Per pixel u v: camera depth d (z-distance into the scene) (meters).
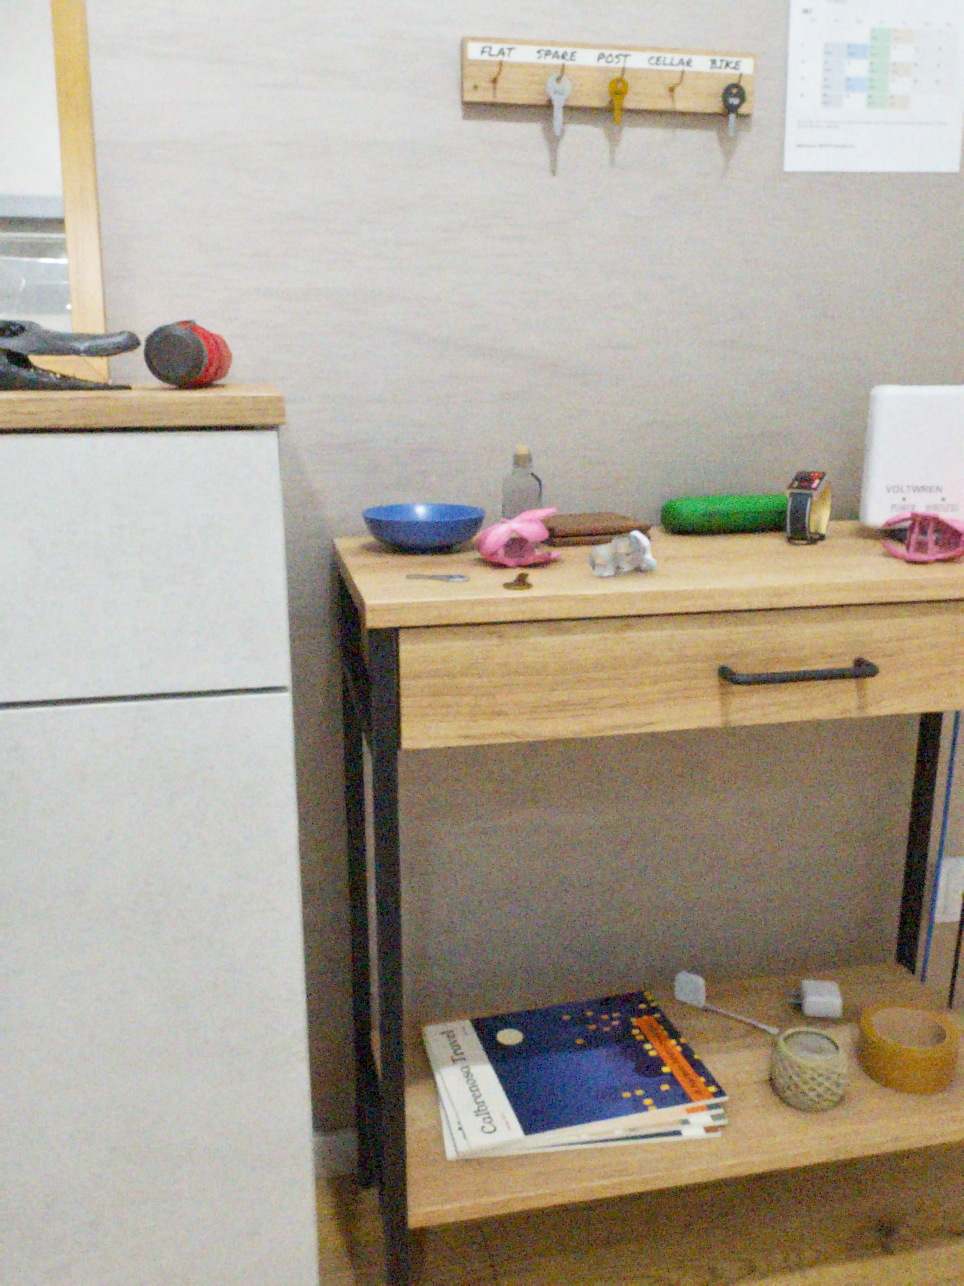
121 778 0.816
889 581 0.954
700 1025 1.313
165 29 1.040
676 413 1.236
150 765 0.818
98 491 0.763
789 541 1.141
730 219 1.195
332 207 1.109
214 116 1.067
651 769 1.339
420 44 1.089
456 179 1.127
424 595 0.885
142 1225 0.911
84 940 0.841
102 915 0.839
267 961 0.876
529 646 0.908
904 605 0.972
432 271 1.144
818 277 1.231
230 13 1.048
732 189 1.187
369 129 1.098
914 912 1.423
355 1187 1.358
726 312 1.219
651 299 1.198
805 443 1.277
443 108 1.108
